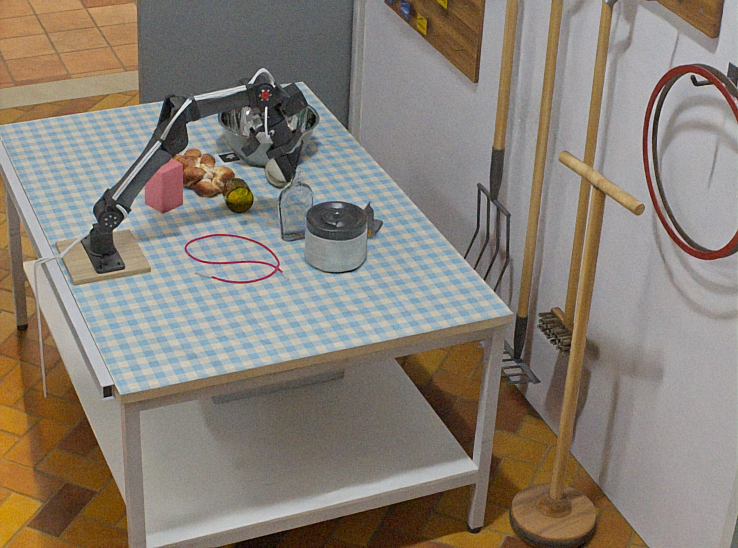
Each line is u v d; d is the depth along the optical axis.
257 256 3.918
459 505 4.208
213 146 4.444
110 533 4.030
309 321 3.669
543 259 4.406
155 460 3.943
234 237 3.996
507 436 4.491
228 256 3.911
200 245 3.952
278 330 3.629
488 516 4.174
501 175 4.436
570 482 4.318
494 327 3.756
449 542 4.072
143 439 4.017
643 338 3.946
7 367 4.660
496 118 4.348
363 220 3.847
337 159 4.410
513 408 4.613
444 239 4.041
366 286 3.819
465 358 4.832
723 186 3.492
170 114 3.783
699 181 3.582
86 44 6.851
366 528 4.106
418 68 5.016
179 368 3.473
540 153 4.149
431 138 5.012
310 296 3.766
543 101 4.072
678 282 3.743
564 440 3.986
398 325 3.673
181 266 3.858
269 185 4.253
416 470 3.965
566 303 4.152
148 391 3.403
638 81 3.762
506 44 4.220
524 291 4.379
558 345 4.170
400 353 3.670
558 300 4.360
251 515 3.777
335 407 4.185
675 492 3.914
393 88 5.243
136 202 4.133
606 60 3.778
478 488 4.022
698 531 3.834
